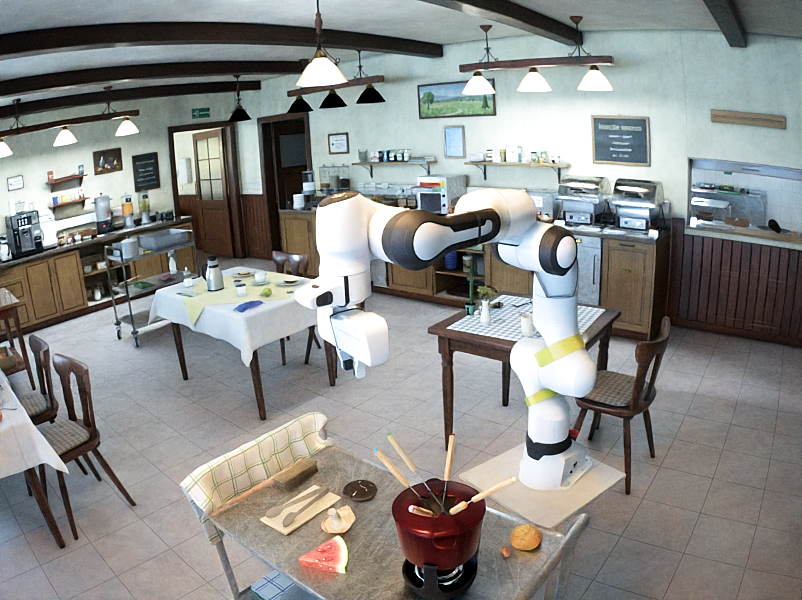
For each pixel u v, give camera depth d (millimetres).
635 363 4028
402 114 6136
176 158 9596
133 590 1997
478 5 3197
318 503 1366
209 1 2922
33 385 4031
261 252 8462
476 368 4204
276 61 5847
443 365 2959
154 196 7278
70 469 2918
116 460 3060
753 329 4176
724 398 3304
